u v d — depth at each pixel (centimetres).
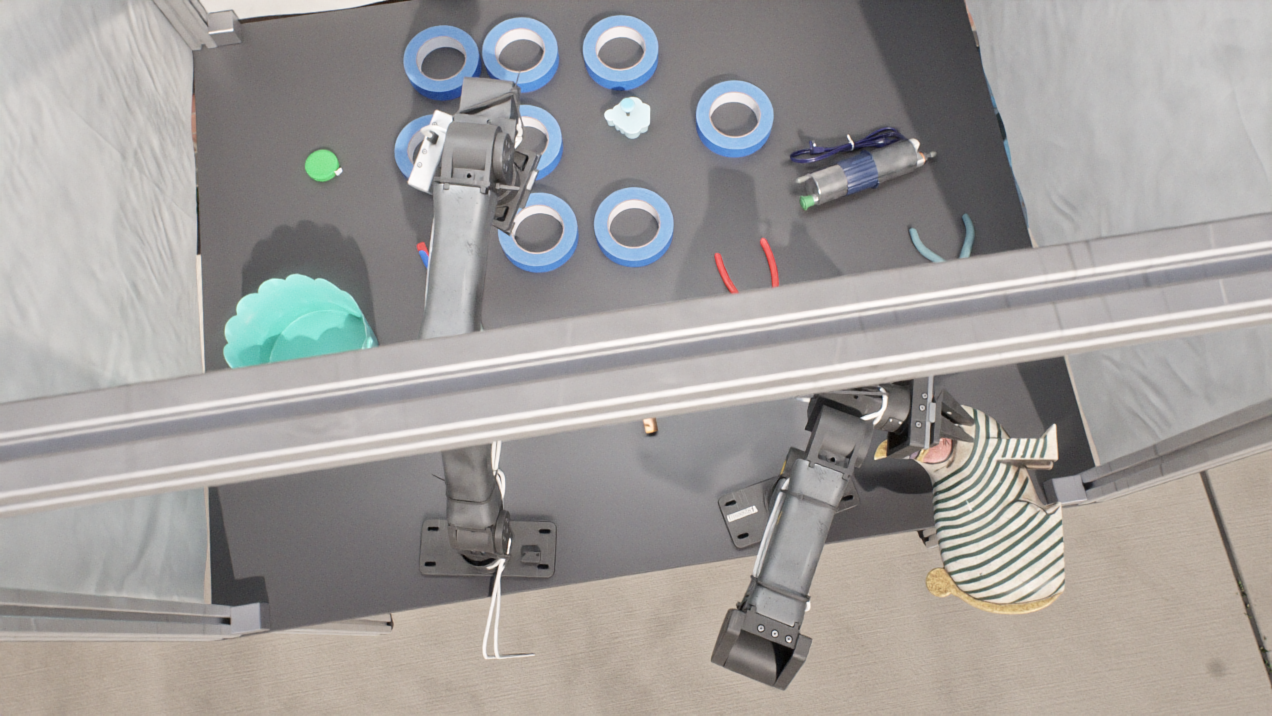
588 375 40.8
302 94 158.0
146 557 121.7
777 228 150.1
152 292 134.0
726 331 41.8
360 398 41.7
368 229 151.4
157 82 146.7
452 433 41.3
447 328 100.2
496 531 124.8
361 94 157.8
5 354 99.7
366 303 148.1
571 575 136.5
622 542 137.6
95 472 40.1
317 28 161.3
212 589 137.0
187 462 40.1
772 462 140.3
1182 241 41.9
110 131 129.0
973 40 158.3
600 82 156.7
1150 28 111.5
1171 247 41.9
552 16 161.1
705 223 150.6
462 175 101.1
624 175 153.1
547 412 40.5
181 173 149.4
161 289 136.9
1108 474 128.0
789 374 40.7
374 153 154.9
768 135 153.4
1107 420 135.0
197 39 159.3
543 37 157.1
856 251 148.8
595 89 157.3
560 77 158.0
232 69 159.5
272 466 42.6
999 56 150.7
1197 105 105.7
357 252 150.4
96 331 117.4
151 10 147.2
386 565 137.4
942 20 159.5
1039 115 141.4
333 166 153.0
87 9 128.9
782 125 154.9
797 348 41.0
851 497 138.7
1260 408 95.6
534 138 155.1
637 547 137.4
